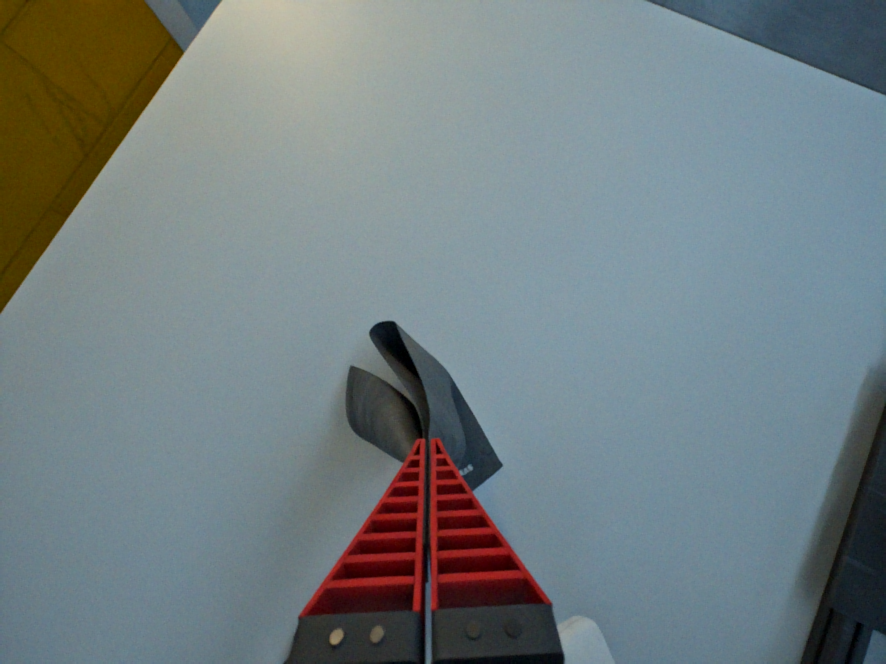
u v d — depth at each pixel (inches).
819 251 19.61
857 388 18.46
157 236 20.31
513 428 18.41
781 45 59.10
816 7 60.11
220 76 21.85
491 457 18.12
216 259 20.05
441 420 10.28
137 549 17.77
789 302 19.20
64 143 29.61
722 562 17.30
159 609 17.34
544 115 21.13
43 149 28.61
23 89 26.12
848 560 15.93
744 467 17.95
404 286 19.65
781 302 19.21
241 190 20.67
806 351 18.79
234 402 18.81
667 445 18.17
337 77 21.72
